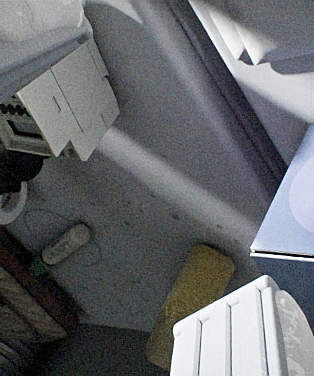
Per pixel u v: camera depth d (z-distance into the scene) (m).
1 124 0.363
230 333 0.080
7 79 0.053
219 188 0.421
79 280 0.646
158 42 0.347
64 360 0.917
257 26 0.304
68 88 0.353
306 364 0.074
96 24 0.358
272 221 0.304
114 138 0.432
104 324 0.708
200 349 0.081
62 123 0.353
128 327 0.683
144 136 0.415
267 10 0.295
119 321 0.681
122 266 0.577
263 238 0.299
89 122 0.374
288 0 0.286
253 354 0.072
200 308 0.448
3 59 0.050
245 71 0.334
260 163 0.405
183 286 0.454
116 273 0.594
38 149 0.360
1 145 0.432
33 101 0.332
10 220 0.525
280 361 0.069
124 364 0.847
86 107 0.369
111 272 0.597
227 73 0.384
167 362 0.514
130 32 0.350
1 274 0.622
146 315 0.637
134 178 0.458
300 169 0.320
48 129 0.345
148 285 0.582
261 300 0.082
